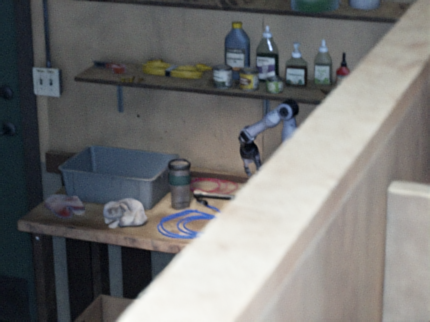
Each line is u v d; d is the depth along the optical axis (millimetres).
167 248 4312
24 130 5131
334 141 1581
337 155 1532
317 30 4542
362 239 1621
